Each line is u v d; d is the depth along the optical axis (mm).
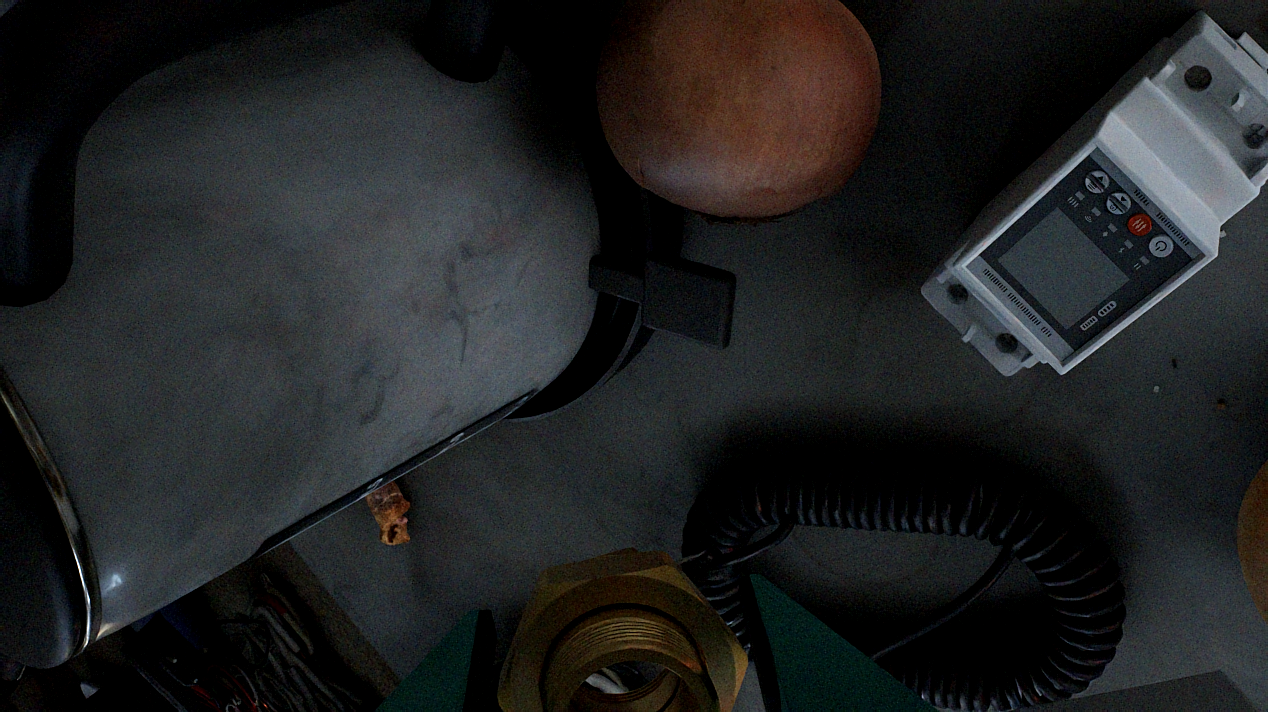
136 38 168
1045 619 339
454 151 280
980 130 282
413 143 272
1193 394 282
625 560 175
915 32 279
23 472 191
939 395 325
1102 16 252
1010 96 274
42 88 162
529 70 310
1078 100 265
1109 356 290
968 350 313
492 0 266
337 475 266
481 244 282
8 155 166
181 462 218
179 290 219
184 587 243
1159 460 295
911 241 307
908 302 317
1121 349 287
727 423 374
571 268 314
